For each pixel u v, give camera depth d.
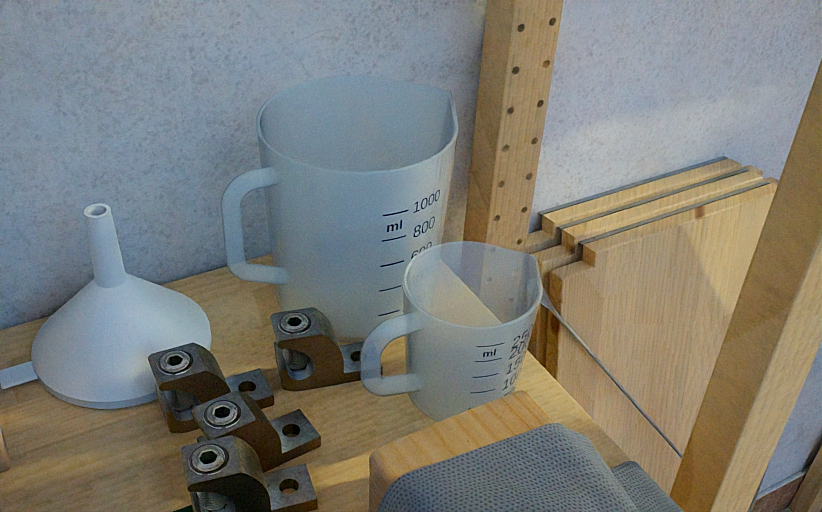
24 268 0.589
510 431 0.421
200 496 0.462
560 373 0.813
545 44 0.646
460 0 0.643
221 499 0.464
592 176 0.826
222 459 0.451
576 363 0.818
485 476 0.397
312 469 0.511
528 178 0.719
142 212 0.610
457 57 0.670
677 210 0.833
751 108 0.890
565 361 0.810
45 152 0.552
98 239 0.520
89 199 0.584
